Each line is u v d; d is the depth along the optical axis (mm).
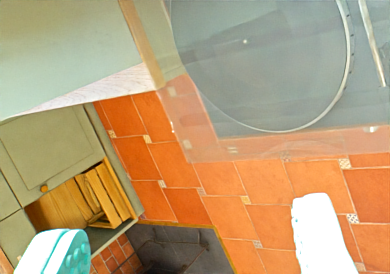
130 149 2186
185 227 2249
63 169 1902
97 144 2100
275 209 1919
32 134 1796
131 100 2031
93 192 2297
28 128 1784
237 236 2107
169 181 2154
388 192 1638
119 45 716
